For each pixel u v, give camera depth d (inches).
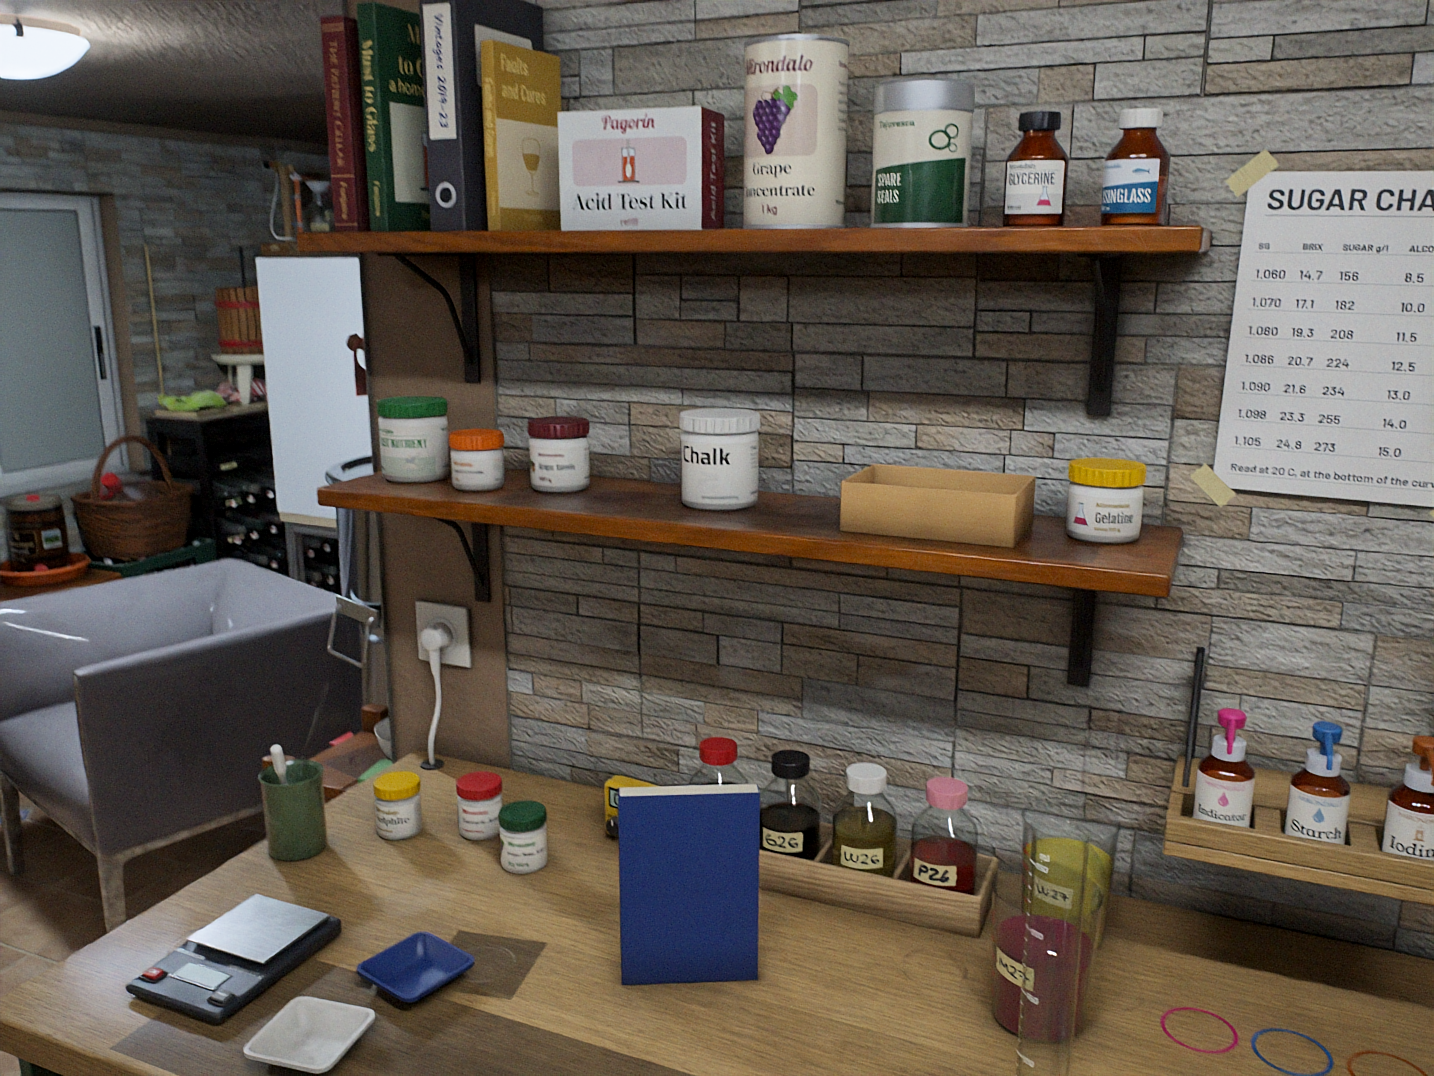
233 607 124.95
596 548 58.89
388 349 61.29
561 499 52.35
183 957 45.32
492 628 62.36
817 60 43.82
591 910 49.73
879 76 48.52
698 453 49.46
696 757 58.91
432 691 64.98
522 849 52.26
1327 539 45.27
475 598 62.16
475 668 63.40
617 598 59.03
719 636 57.05
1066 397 48.11
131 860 124.91
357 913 49.51
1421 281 41.99
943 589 51.94
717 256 52.96
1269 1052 40.91
